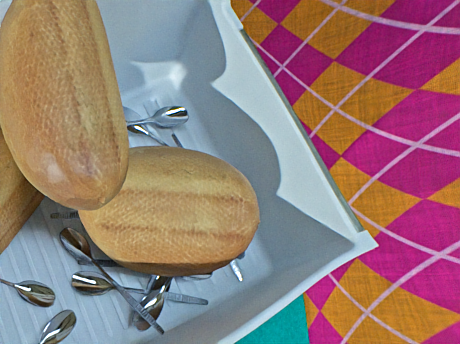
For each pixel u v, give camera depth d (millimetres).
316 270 244
